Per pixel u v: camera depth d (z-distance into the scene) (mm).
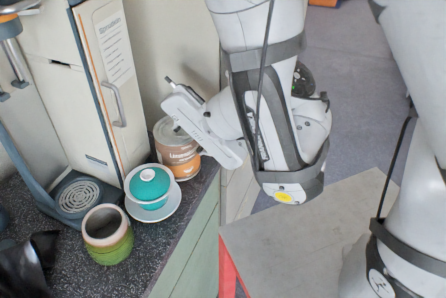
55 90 580
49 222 669
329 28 3323
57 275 581
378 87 2464
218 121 534
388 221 385
